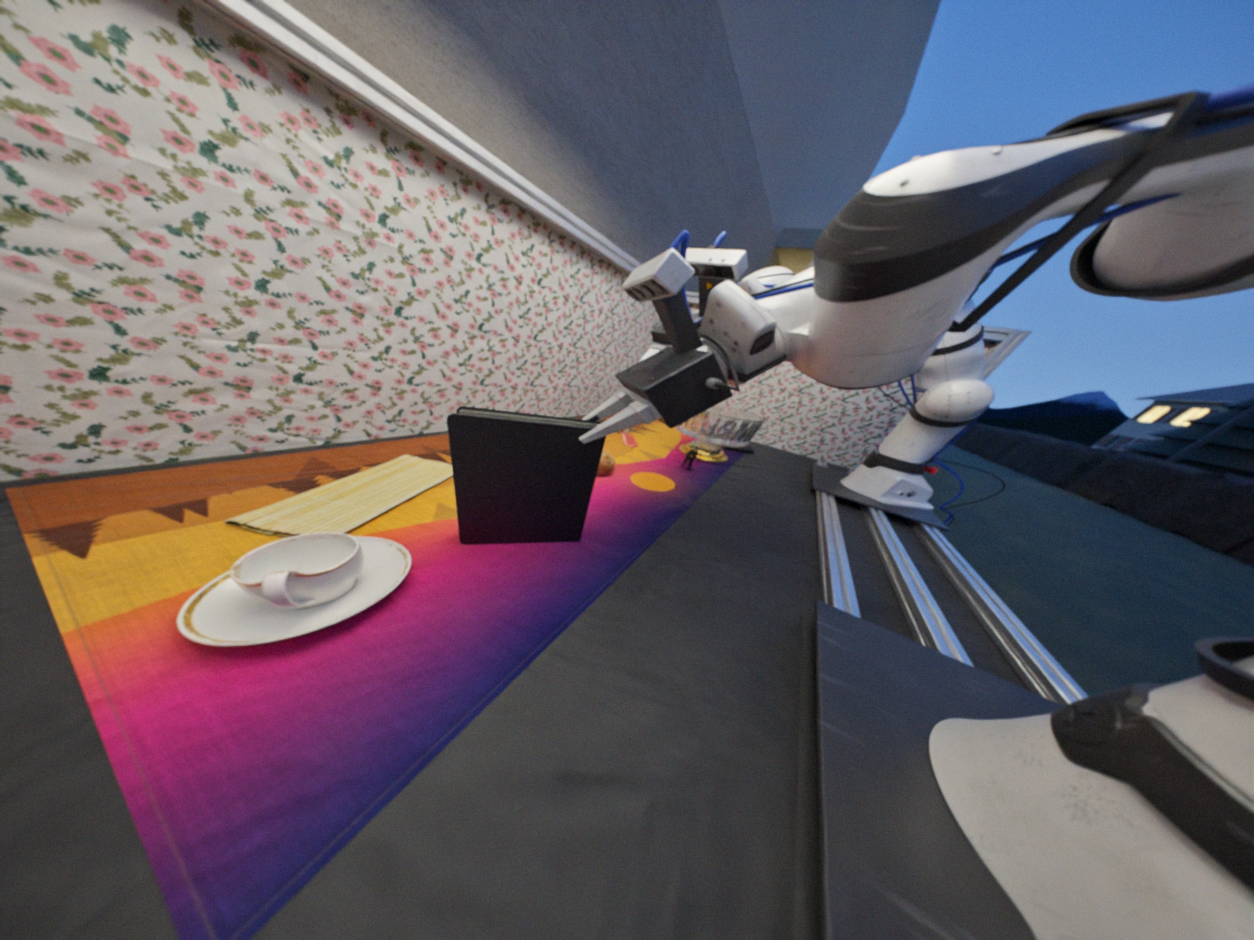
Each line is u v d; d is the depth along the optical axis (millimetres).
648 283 226
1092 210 154
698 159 1390
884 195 155
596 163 1012
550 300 757
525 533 375
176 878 133
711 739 222
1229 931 113
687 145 1292
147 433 378
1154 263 203
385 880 143
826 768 195
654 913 148
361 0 524
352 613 237
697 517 544
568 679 243
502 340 708
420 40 595
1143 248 202
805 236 2673
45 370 309
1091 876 140
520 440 292
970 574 495
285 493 388
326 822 154
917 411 658
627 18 863
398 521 379
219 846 142
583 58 828
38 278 285
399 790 169
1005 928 147
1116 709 157
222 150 324
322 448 518
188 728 176
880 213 157
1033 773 170
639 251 1395
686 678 262
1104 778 149
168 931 122
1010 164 139
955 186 141
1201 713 136
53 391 318
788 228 2705
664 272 209
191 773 161
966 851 170
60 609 220
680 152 1281
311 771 170
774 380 1153
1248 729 123
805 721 247
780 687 271
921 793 192
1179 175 146
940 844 171
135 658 202
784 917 155
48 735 164
